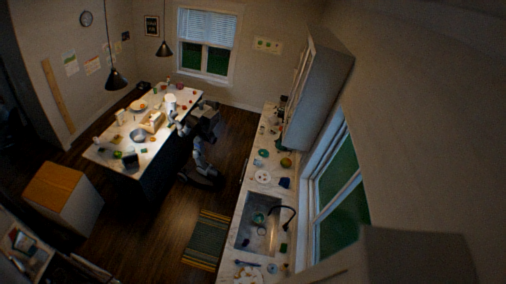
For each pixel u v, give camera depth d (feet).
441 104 1.730
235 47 13.001
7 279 1.181
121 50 12.492
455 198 1.296
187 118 7.046
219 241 8.157
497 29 0.843
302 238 5.557
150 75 15.554
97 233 6.786
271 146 9.174
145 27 12.696
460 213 1.186
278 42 12.338
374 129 3.193
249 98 15.600
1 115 9.195
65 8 6.523
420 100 2.119
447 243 1.008
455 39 1.500
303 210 6.336
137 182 6.813
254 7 11.090
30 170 7.465
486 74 1.114
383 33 3.335
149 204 7.986
